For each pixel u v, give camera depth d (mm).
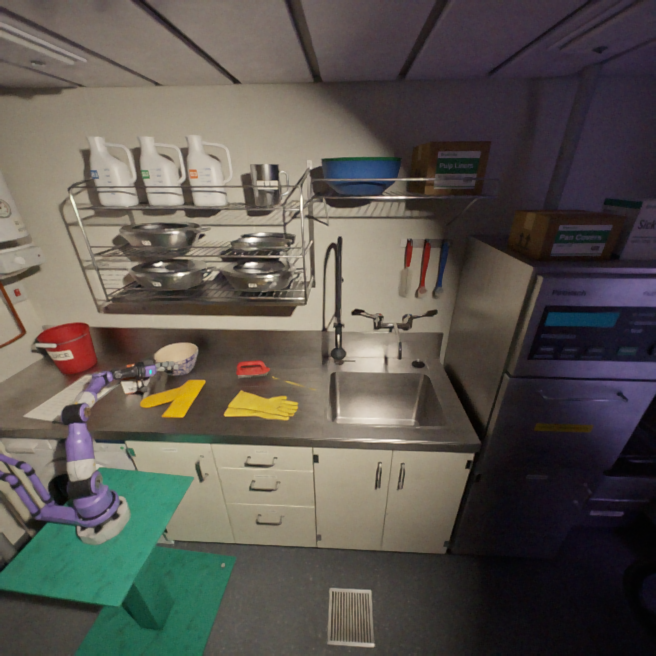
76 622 1388
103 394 1415
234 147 1275
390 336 1624
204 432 1195
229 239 1448
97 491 994
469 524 1419
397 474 1272
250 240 1277
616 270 887
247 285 1265
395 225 1383
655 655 1283
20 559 987
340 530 1469
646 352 958
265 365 1627
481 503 1348
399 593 1475
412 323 1520
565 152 1101
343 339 1646
